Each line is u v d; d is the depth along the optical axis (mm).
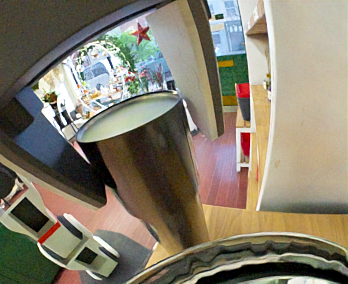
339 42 75
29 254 712
